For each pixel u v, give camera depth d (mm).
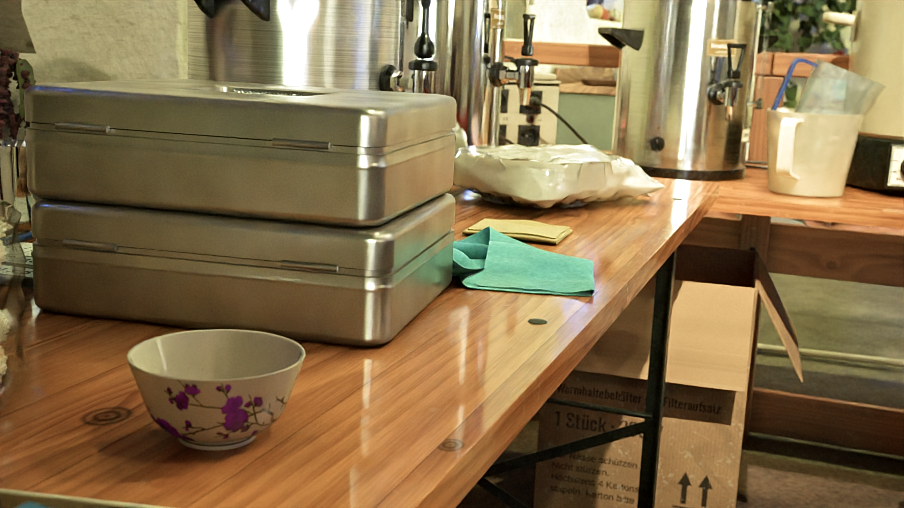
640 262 1161
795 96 7422
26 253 1051
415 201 864
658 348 1694
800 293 4567
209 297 810
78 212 822
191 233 803
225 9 1323
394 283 794
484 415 664
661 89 2141
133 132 809
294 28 1311
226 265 802
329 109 766
